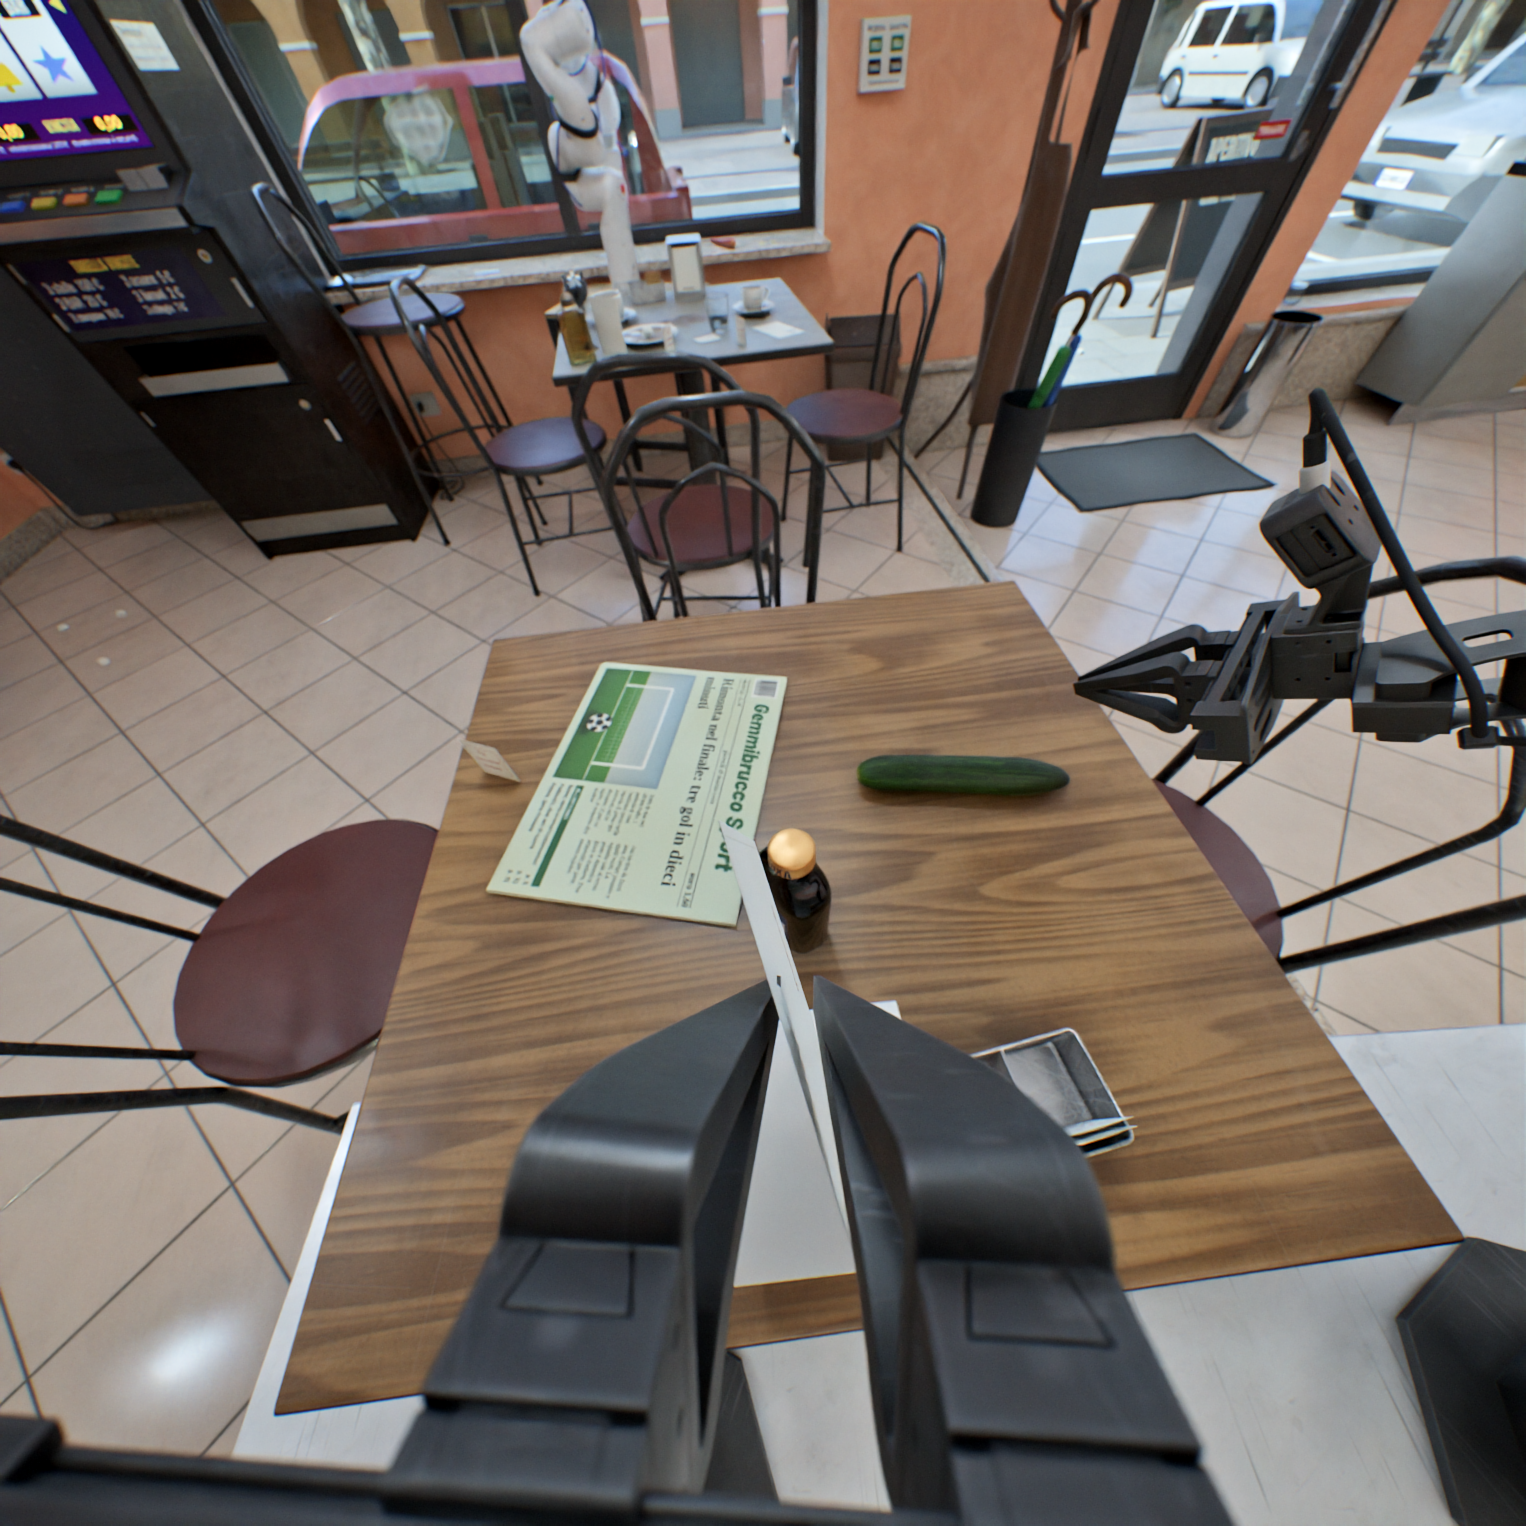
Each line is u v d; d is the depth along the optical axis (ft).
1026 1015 1.358
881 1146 0.222
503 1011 1.432
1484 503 7.521
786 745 1.927
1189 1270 1.067
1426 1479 1.039
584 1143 0.198
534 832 1.734
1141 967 1.412
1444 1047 1.462
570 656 2.283
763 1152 0.864
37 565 7.760
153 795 5.053
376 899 2.641
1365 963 4.024
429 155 6.379
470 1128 1.277
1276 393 8.531
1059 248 7.430
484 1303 0.169
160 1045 3.706
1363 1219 1.098
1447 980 3.925
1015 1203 0.182
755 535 4.185
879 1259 0.262
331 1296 1.112
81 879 4.542
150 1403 2.685
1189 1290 1.210
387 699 5.669
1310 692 1.039
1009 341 6.992
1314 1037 1.295
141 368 5.710
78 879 4.543
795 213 7.169
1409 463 8.270
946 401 8.739
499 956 1.522
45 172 4.752
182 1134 3.378
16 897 4.471
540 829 1.739
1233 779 2.543
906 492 7.672
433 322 5.806
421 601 6.706
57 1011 3.884
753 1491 1.056
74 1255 3.049
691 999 1.425
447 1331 1.072
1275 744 2.344
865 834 1.693
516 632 6.232
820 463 2.912
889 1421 0.227
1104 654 6.135
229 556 7.619
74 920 4.316
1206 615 6.438
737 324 4.505
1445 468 8.127
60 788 5.168
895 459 8.293
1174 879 1.551
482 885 1.659
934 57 5.941
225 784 5.086
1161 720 1.205
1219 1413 1.102
